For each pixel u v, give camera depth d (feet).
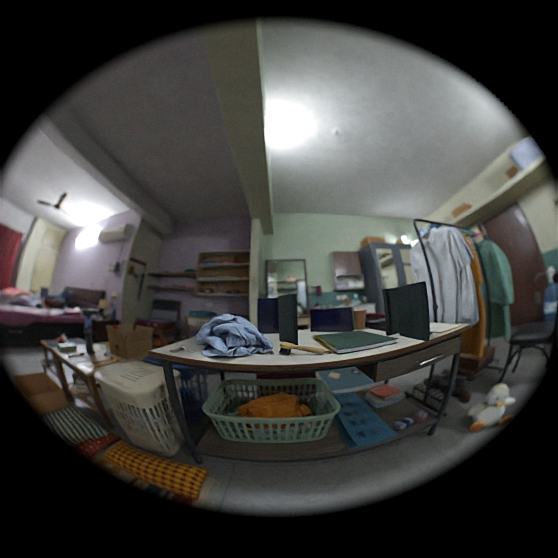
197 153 5.052
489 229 4.236
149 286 8.239
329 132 4.245
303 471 0.691
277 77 1.999
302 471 0.693
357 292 8.885
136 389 1.095
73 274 6.749
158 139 3.805
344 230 10.095
